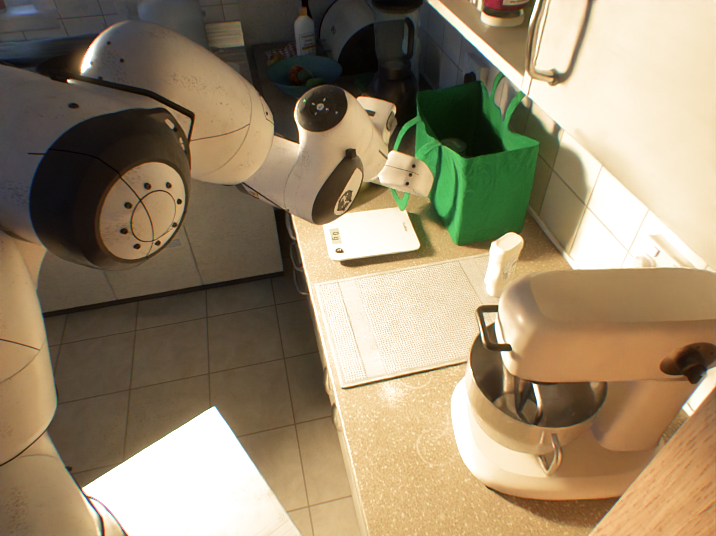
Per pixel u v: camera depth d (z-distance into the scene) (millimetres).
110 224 309
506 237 1045
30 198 299
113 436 1877
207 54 423
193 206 1991
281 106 1786
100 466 1797
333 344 1037
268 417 1922
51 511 424
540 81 647
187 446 861
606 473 807
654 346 636
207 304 2336
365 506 811
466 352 1017
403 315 1090
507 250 1016
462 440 856
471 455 836
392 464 860
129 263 339
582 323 625
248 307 2319
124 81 371
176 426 1902
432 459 865
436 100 1330
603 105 541
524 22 831
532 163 1126
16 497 423
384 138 772
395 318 1084
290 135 1642
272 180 695
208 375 2060
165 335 2211
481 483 835
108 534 542
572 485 798
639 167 506
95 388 2025
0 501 418
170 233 355
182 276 2218
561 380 686
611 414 802
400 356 1013
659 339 628
